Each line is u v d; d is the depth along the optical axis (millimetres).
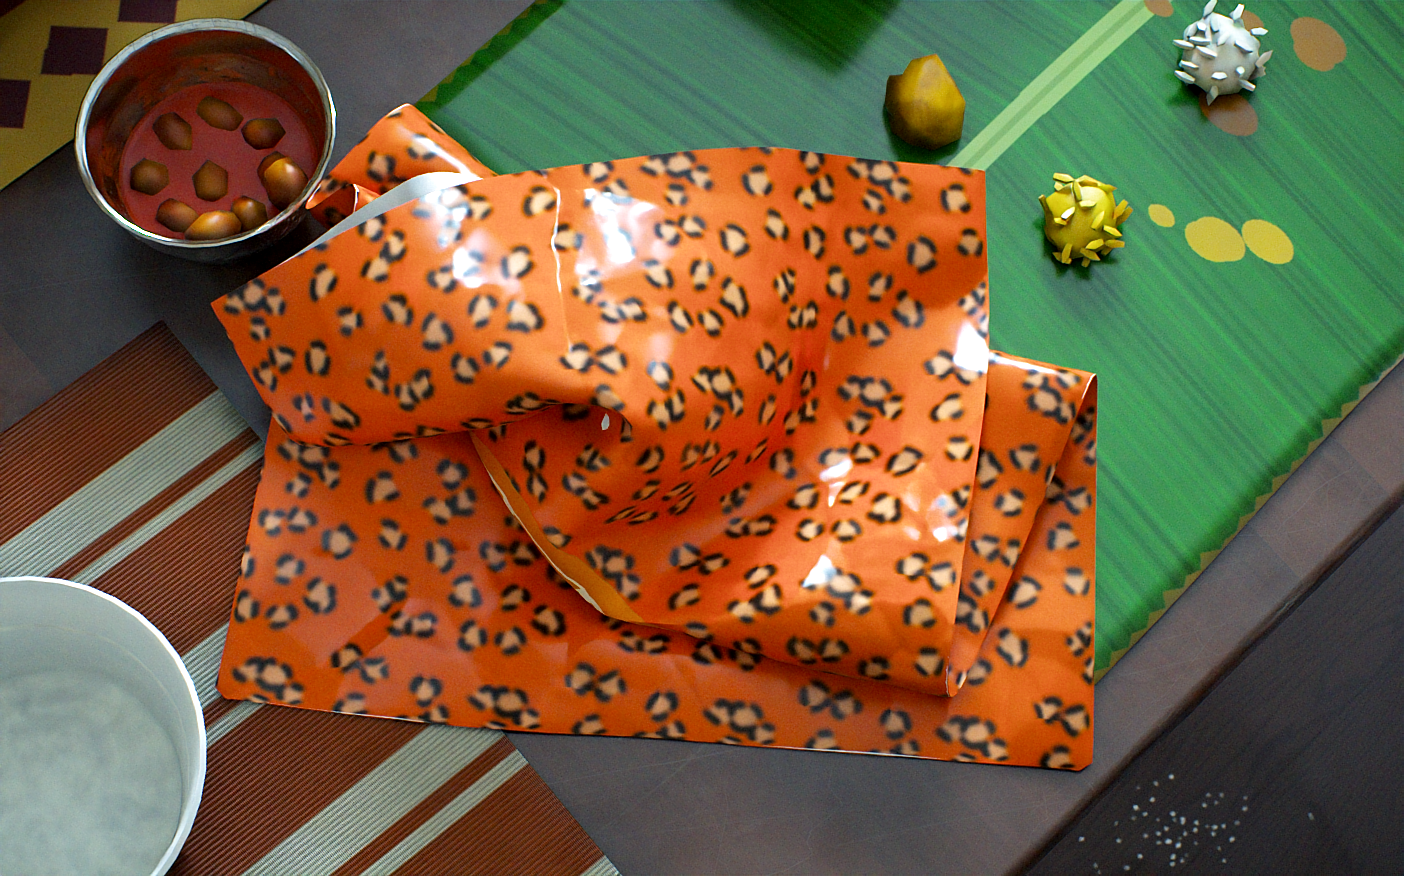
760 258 687
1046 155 753
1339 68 766
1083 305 734
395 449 696
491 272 657
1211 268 739
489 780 676
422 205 665
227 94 742
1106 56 767
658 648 684
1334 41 770
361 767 676
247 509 705
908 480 692
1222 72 754
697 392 660
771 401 688
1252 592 702
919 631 667
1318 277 738
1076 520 705
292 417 687
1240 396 723
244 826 670
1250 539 708
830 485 700
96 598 641
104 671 672
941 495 687
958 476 690
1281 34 771
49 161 748
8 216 741
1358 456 718
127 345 723
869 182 715
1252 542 707
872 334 714
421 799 673
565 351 644
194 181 729
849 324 711
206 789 673
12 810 666
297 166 718
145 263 735
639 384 645
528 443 673
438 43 766
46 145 748
